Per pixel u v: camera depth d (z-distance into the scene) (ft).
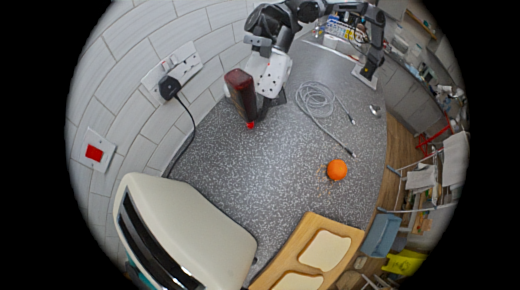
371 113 1.198
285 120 1.163
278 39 0.664
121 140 0.442
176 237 0.253
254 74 0.825
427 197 1.365
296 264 0.528
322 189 0.865
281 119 1.169
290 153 1.016
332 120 1.155
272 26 0.565
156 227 0.237
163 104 0.719
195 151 1.037
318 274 0.441
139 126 0.576
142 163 0.674
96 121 0.210
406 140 4.001
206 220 0.513
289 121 1.157
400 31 1.972
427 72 1.817
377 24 0.573
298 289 0.362
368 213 0.706
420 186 1.322
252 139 1.083
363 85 1.443
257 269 0.556
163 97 0.630
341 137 1.066
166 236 0.229
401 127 4.394
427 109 2.425
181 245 0.234
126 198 0.272
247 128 1.134
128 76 0.356
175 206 0.423
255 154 1.020
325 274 0.437
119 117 0.391
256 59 0.780
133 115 0.500
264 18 0.468
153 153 0.774
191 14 0.476
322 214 0.770
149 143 0.708
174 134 0.947
